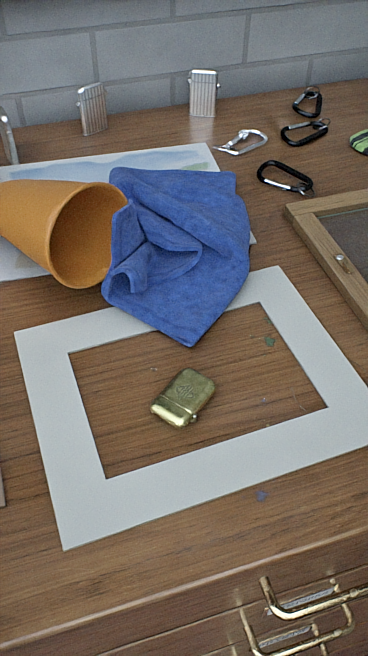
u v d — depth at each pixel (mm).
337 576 566
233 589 490
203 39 803
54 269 502
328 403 481
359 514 417
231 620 564
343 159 747
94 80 798
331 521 414
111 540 404
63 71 777
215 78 782
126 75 807
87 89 744
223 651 655
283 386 496
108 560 394
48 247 487
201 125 807
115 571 389
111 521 411
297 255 615
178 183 638
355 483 434
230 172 699
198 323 526
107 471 440
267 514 417
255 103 853
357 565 565
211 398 487
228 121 816
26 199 518
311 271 598
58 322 544
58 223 602
